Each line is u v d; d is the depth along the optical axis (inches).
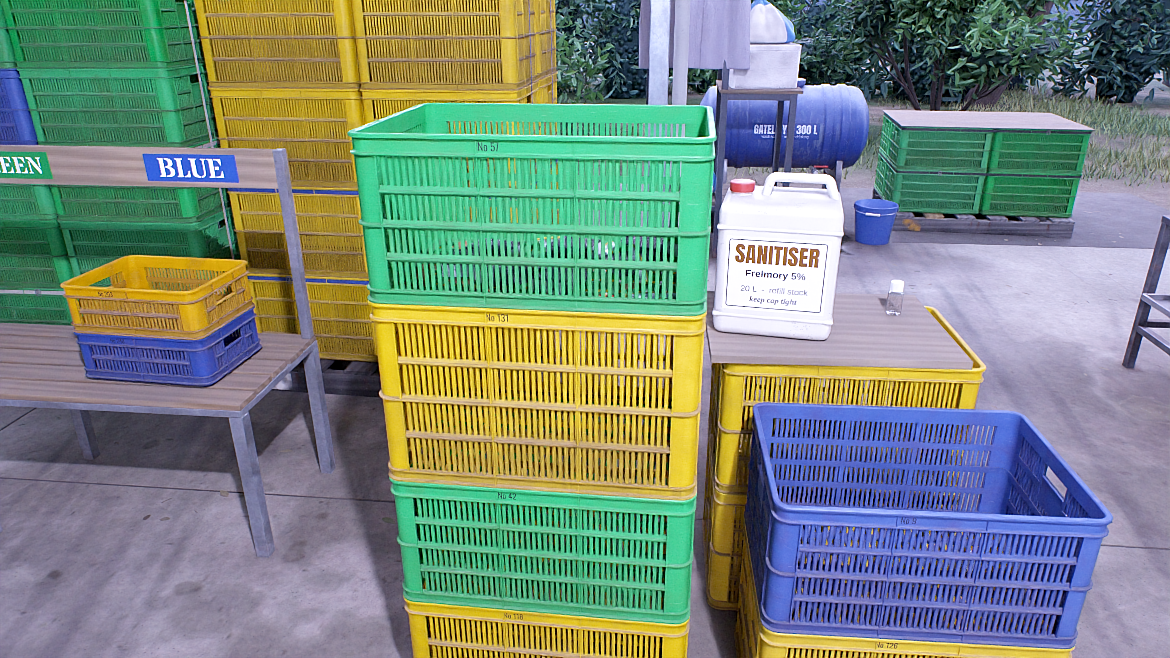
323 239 125.90
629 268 52.30
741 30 179.12
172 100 119.12
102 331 89.12
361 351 136.26
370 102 116.37
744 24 178.72
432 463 60.24
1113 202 253.97
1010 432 71.26
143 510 102.88
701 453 115.07
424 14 110.36
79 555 94.58
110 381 91.79
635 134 64.55
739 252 74.17
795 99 185.35
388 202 52.67
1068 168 213.23
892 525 57.54
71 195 125.83
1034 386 134.30
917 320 80.92
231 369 93.14
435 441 59.45
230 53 116.75
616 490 59.02
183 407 87.05
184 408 87.13
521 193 51.16
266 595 88.04
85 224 127.45
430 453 59.92
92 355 90.67
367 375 130.57
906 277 186.96
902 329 78.75
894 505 75.29
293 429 122.13
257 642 81.60
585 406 56.68
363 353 132.97
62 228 127.98
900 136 219.32
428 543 63.20
